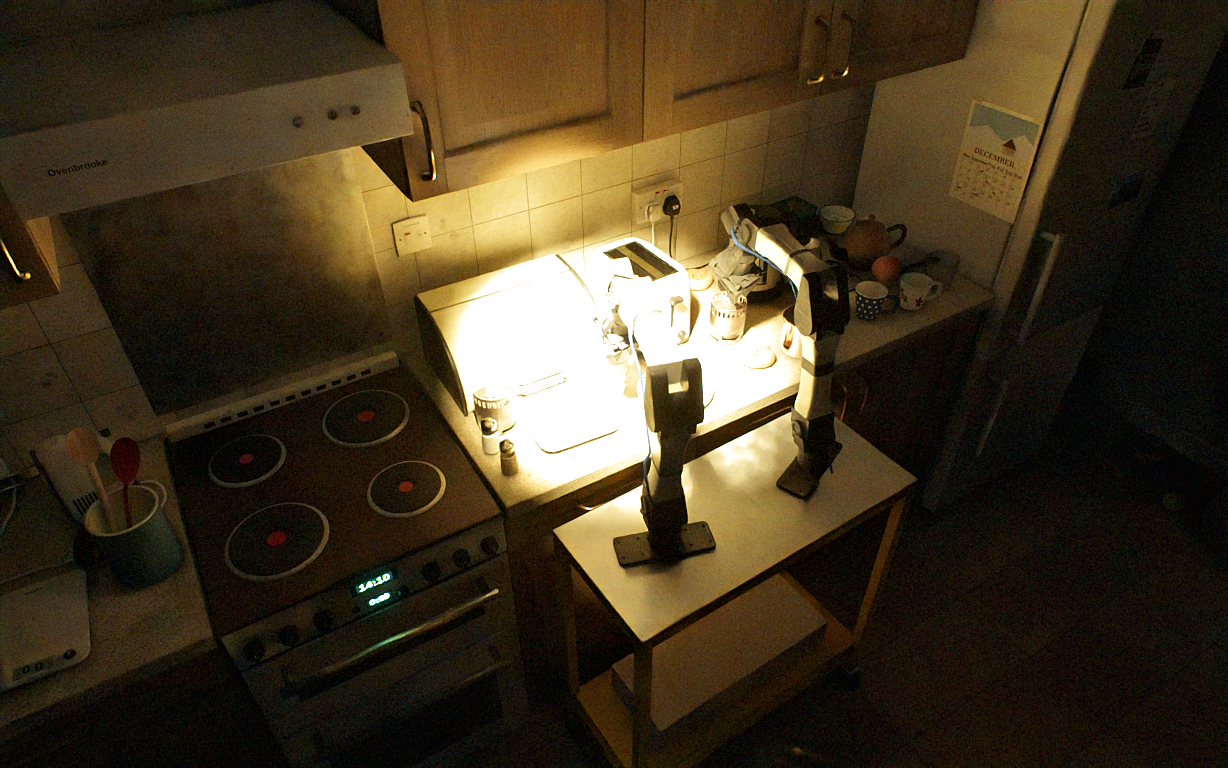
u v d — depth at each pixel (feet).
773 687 6.903
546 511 5.891
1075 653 7.924
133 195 3.769
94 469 4.838
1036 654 7.920
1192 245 9.129
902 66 6.495
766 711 6.800
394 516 5.430
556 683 7.695
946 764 7.109
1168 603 8.350
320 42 4.309
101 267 5.225
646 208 7.149
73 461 5.138
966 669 7.806
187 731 5.232
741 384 6.431
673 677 6.620
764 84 5.865
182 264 5.476
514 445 5.553
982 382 7.970
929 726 7.375
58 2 4.404
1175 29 6.344
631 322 4.799
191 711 5.132
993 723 7.390
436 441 5.996
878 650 7.972
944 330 7.422
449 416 6.177
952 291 7.411
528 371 6.283
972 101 6.967
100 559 5.083
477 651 6.177
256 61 4.087
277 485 5.671
